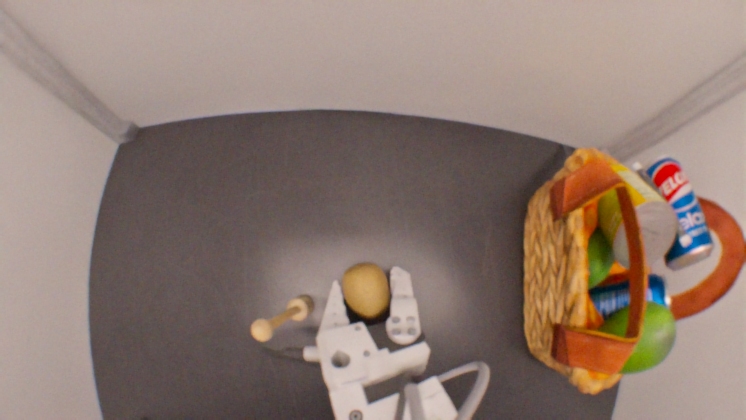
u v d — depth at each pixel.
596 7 0.092
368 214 0.241
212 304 0.196
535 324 0.199
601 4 0.087
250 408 0.165
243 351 0.186
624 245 0.134
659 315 0.085
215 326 0.189
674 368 0.103
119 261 0.185
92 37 0.073
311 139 0.260
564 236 0.168
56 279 0.099
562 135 0.286
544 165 0.287
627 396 0.163
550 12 0.117
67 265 0.124
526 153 0.288
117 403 0.113
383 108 0.274
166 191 0.222
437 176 0.262
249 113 0.264
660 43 0.082
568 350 0.129
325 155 0.256
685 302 0.093
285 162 0.249
